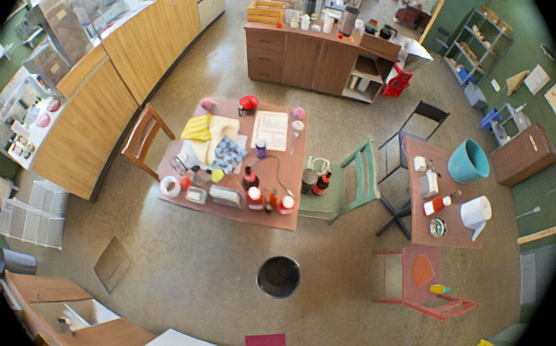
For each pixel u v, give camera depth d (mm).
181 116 2112
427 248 1106
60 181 1085
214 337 1117
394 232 1598
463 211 920
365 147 1112
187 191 943
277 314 1252
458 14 2589
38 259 1063
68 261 1178
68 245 1258
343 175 1364
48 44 727
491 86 2398
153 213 1568
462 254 1447
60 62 911
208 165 1003
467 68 3099
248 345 1107
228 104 1234
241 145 1086
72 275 1121
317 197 1278
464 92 2963
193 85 2373
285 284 1338
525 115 1588
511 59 1737
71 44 955
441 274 1366
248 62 2111
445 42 3358
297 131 1147
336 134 2097
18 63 1154
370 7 4773
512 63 1733
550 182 1031
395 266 1442
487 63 2422
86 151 1377
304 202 1258
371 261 1472
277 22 1623
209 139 1061
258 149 964
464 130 2377
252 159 1052
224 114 1192
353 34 1758
